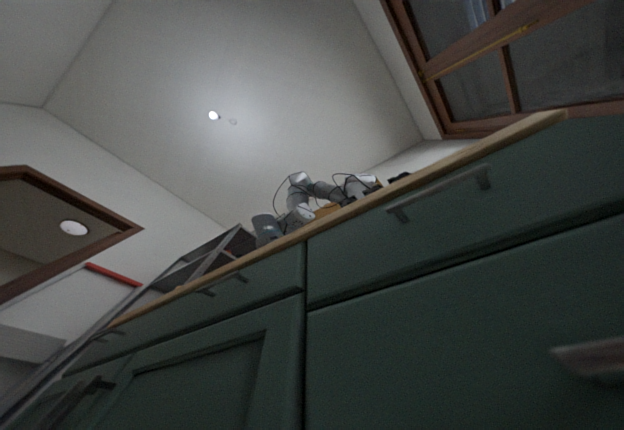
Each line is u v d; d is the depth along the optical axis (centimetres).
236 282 38.0
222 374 21.2
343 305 19.0
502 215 17.7
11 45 138.4
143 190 220.6
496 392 9.4
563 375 8.8
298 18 155.1
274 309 24.4
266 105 192.1
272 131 206.9
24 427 37.4
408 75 158.3
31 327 104.0
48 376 96.6
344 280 21.8
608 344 6.9
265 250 41.2
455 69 121.8
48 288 117.7
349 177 71.2
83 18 148.6
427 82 148.1
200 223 255.7
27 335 93.6
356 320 16.8
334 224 36.1
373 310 16.8
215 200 259.7
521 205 17.5
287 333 19.9
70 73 176.3
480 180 20.9
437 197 25.4
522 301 11.8
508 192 19.6
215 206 265.6
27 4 125.3
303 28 158.6
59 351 99.3
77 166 181.0
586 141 19.6
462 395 10.0
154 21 156.0
